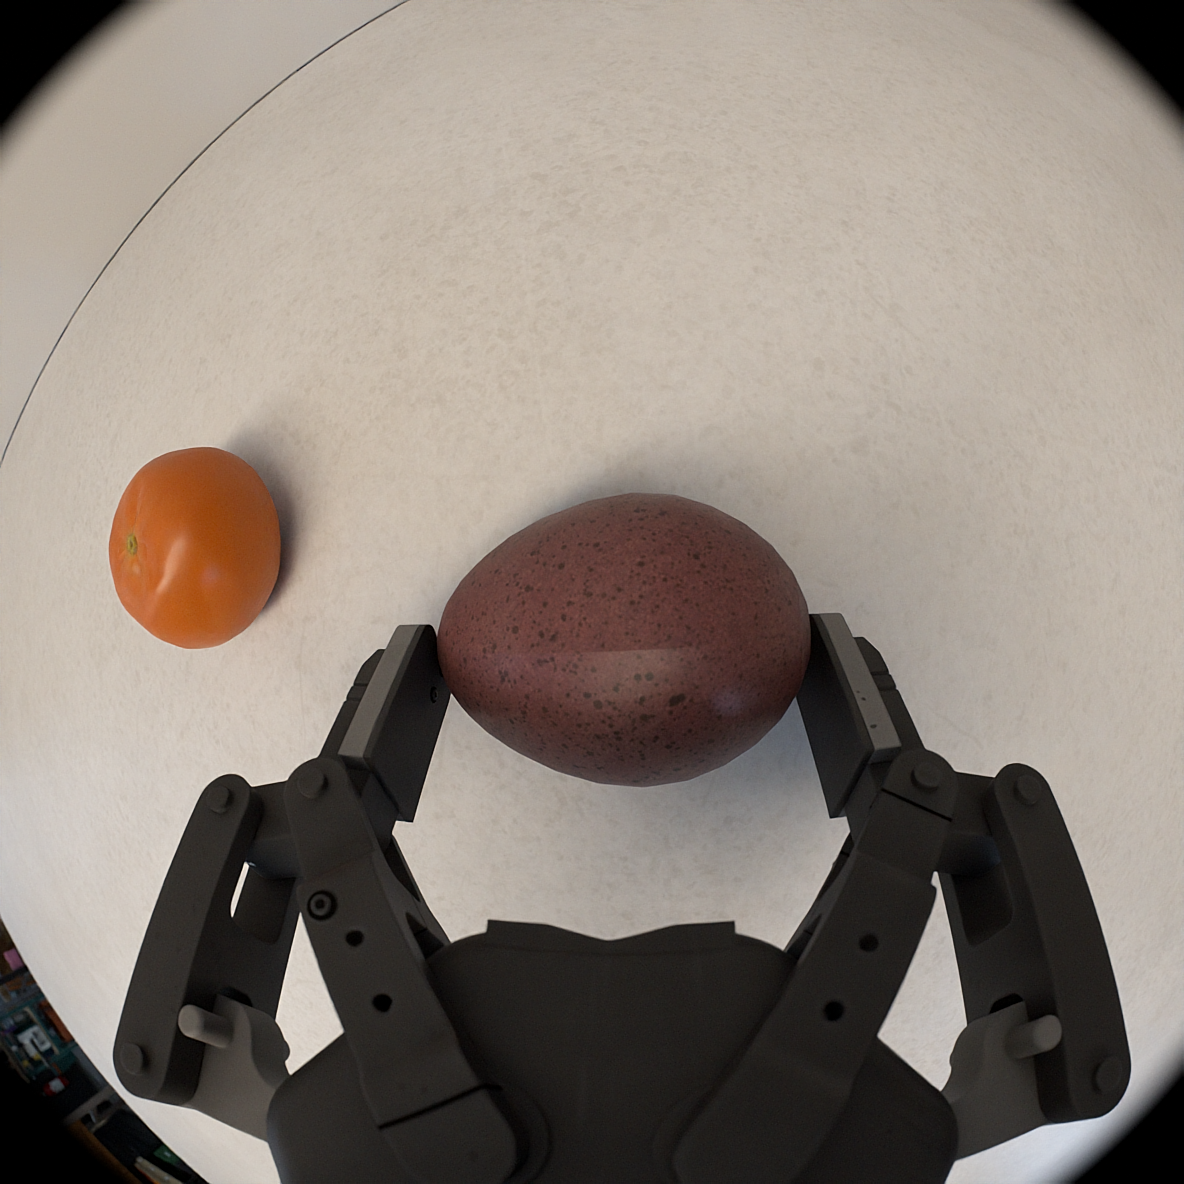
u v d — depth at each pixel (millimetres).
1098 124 95
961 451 121
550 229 139
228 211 164
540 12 139
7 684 207
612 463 136
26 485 197
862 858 52
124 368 174
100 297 184
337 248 151
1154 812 105
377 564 147
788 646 82
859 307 125
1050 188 107
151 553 105
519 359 140
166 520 104
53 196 112
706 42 128
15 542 200
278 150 160
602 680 77
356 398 148
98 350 181
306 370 152
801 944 62
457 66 145
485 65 143
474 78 144
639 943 53
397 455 146
